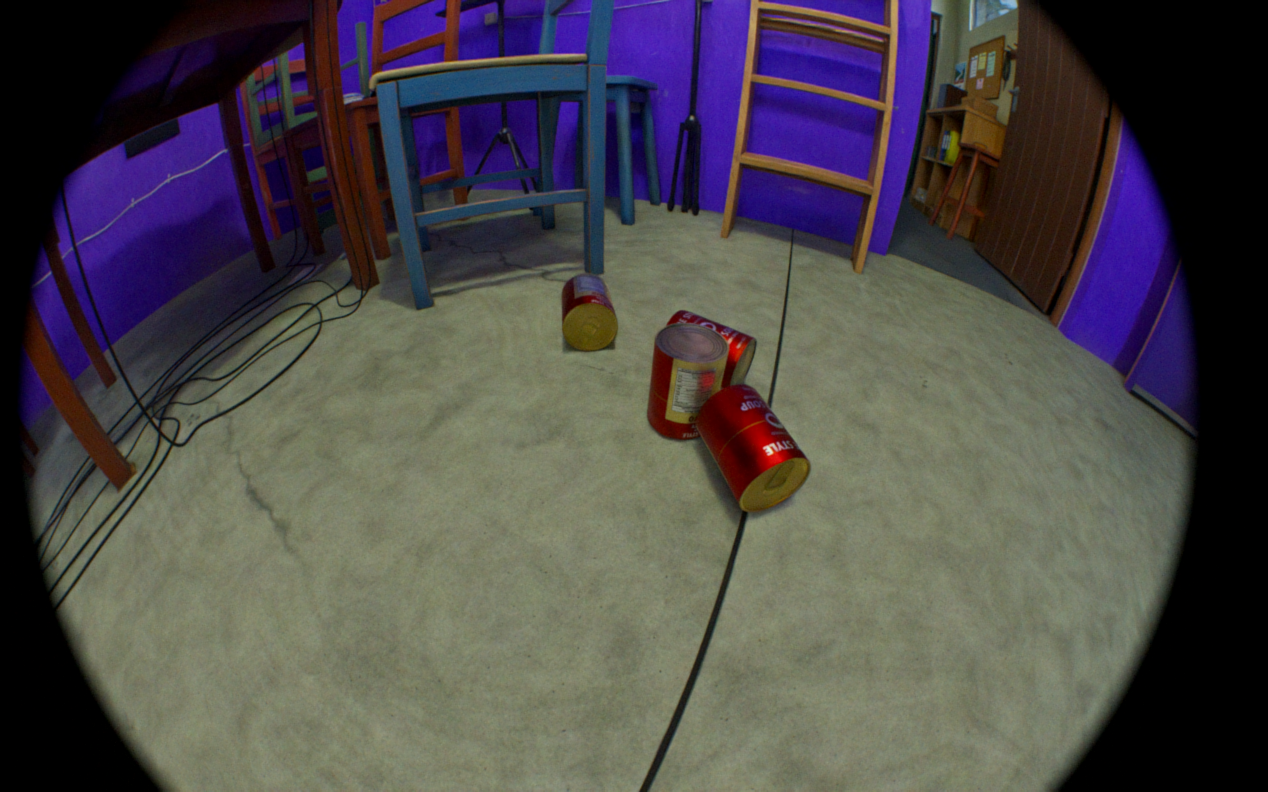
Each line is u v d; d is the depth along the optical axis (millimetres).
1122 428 469
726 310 714
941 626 267
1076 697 144
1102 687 129
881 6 600
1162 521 243
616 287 774
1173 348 390
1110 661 145
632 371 563
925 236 1564
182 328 749
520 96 807
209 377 555
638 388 535
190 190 891
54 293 404
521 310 698
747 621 300
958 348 672
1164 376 457
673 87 1078
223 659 215
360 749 196
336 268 938
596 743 226
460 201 1152
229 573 286
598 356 590
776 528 371
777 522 376
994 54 1117
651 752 221
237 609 259
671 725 240
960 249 1522
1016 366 641
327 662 246
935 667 237
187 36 181
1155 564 195
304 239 1272
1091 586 235
